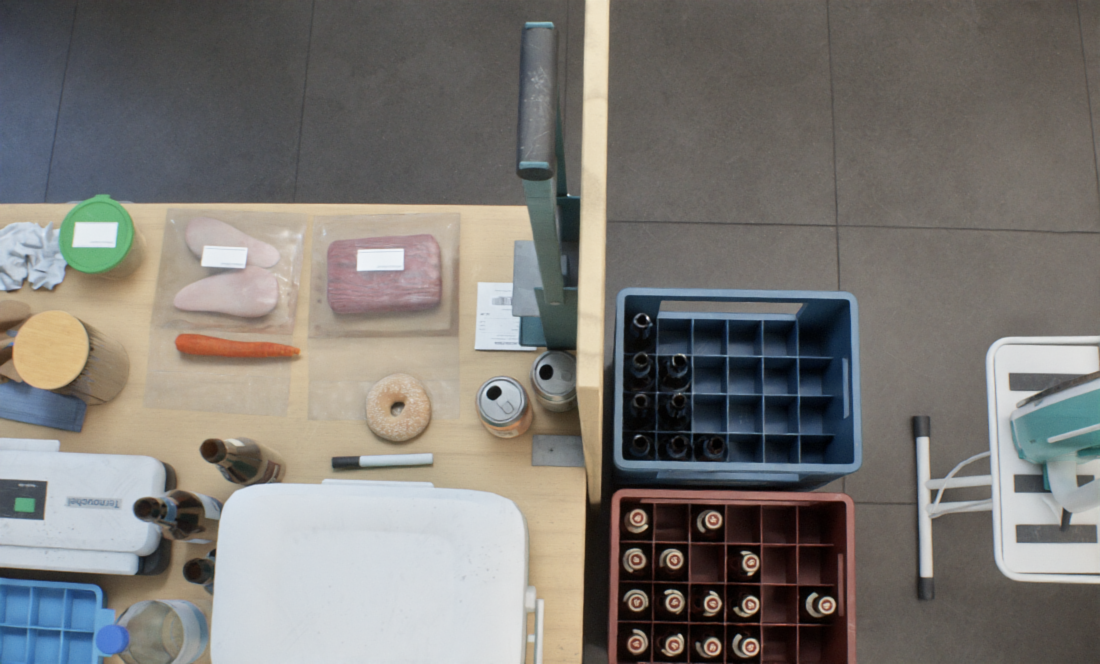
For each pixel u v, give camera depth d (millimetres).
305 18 2544
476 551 1091
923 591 2185
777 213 2397
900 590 2214
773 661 1936
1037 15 2478
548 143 743
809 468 1748
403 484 1147
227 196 2455
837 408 1888
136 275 1473
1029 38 2466
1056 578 1355
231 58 2530
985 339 2319
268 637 1081
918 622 2198
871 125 2433
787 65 2472
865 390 2306
